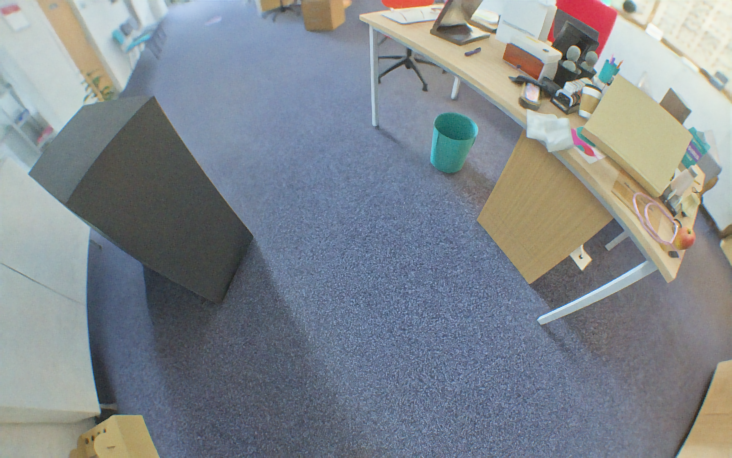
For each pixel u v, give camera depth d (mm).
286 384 969
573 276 1166
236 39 2816
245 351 1031
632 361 910
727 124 793
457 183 1459
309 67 2180
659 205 496
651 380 835
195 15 4319
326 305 1139
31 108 938
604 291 669
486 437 842
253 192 1456
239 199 1435
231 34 2973
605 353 956
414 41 894
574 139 615
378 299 1150
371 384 974
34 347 477
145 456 660
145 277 1193
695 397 699
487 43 916
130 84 2610
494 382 954
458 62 805
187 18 4315
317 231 1322
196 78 2306
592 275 1161
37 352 483
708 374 739
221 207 1016
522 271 1165
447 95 1901
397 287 1175
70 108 1349
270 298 1153
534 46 696
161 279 1190
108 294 1129
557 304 1101
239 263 1230
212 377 965
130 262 1237
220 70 2330
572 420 826
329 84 2001
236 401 921
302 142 1648
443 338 1059
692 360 819
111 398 836
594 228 712
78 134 530
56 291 733
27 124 1196
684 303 1008
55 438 449
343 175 1498
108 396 837
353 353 1037
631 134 505
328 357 1029
